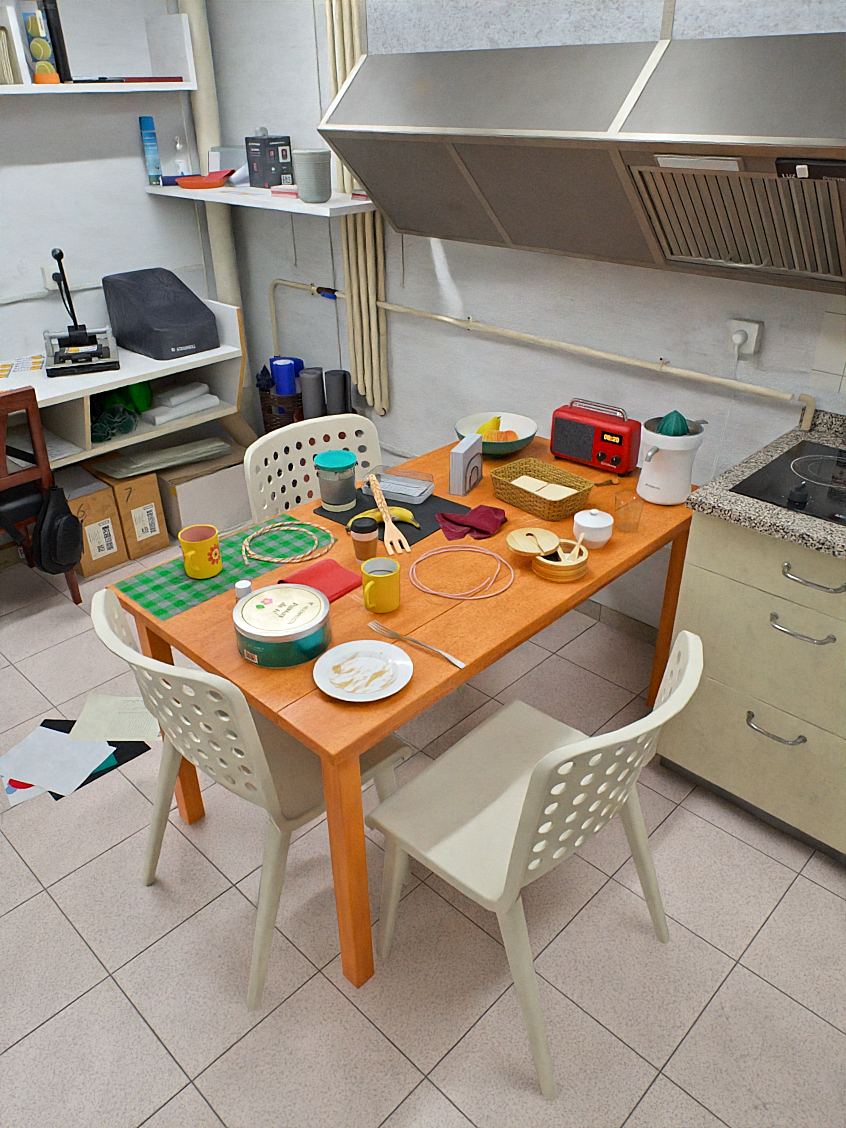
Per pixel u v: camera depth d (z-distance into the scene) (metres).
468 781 1.747
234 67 3.315
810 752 1.955
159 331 3.128
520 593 1.835
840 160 1.539
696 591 2.010
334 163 3.127
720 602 1.974
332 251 3.317
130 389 3.328
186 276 3.638
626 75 1.855
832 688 1.853
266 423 3.659
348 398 3.465
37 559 2.912
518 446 2.409
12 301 3.153
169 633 1.722
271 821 1.671
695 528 1.946
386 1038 1.730
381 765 1.791
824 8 1.607
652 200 1.942
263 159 3.139
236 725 1.490
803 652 1.870
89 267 3.325
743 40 1.719
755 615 1.921
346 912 1.705
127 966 1.881
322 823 2.235
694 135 1.691
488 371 2.978
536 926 1.953
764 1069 1.664
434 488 2.315
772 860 2.107
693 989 1.812
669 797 2.296
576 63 1.953
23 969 1.879
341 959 1.888
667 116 1.749
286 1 2.992
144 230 3.433
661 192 1.889
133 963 1.887
